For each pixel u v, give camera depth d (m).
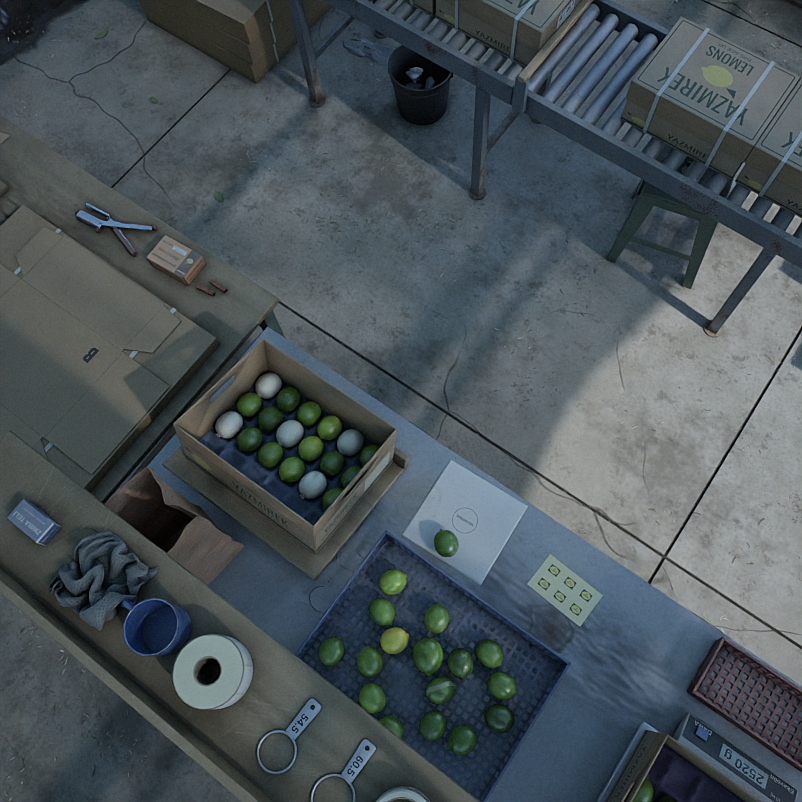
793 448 2.740
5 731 2.479
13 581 1.289
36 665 2.549
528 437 2.782
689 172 2.395
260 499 1.701
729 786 1.487
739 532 2.640
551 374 2.867
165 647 1.182
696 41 2.347
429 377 2.877
